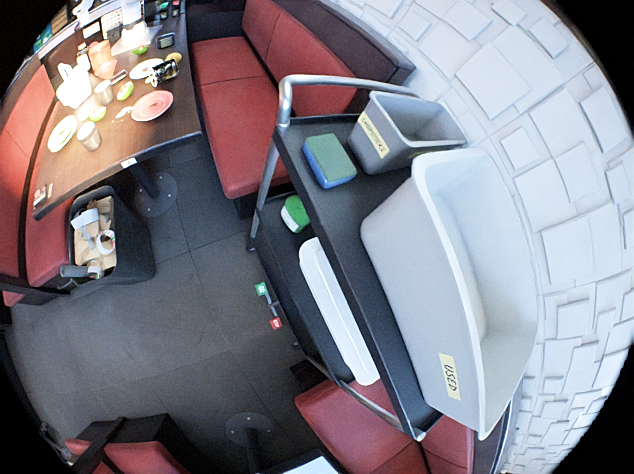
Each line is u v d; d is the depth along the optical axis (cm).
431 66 43.2
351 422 67.2
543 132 23.7
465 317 17.6
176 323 94.5
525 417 28.7
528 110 25.3
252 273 117.0
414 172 19.8
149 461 30.1
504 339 34.8
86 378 54.6
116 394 62.5
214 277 109.2
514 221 32.6
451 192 45.5
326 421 64.7
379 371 31.3
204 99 86.3
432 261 22.0
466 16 22.2
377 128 32.0
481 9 17.1
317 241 61.8
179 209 111.4
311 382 83.6
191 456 58.4
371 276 34.9
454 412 22.3
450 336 21.8
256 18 79.5
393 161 35.6
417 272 25.1
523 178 34.1
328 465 36.0
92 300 75.6
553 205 27.4
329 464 36.2
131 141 43.0
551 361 26.3
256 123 90.9
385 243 29.6
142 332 85.0
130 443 34.2
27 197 33.3
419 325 27.7
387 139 31.1
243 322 107.8
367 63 48.1
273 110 96.5
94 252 51.2
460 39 29.7
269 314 113.8
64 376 42.6
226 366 97.2
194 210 114.5
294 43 65.4
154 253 99.9
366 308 33.0
